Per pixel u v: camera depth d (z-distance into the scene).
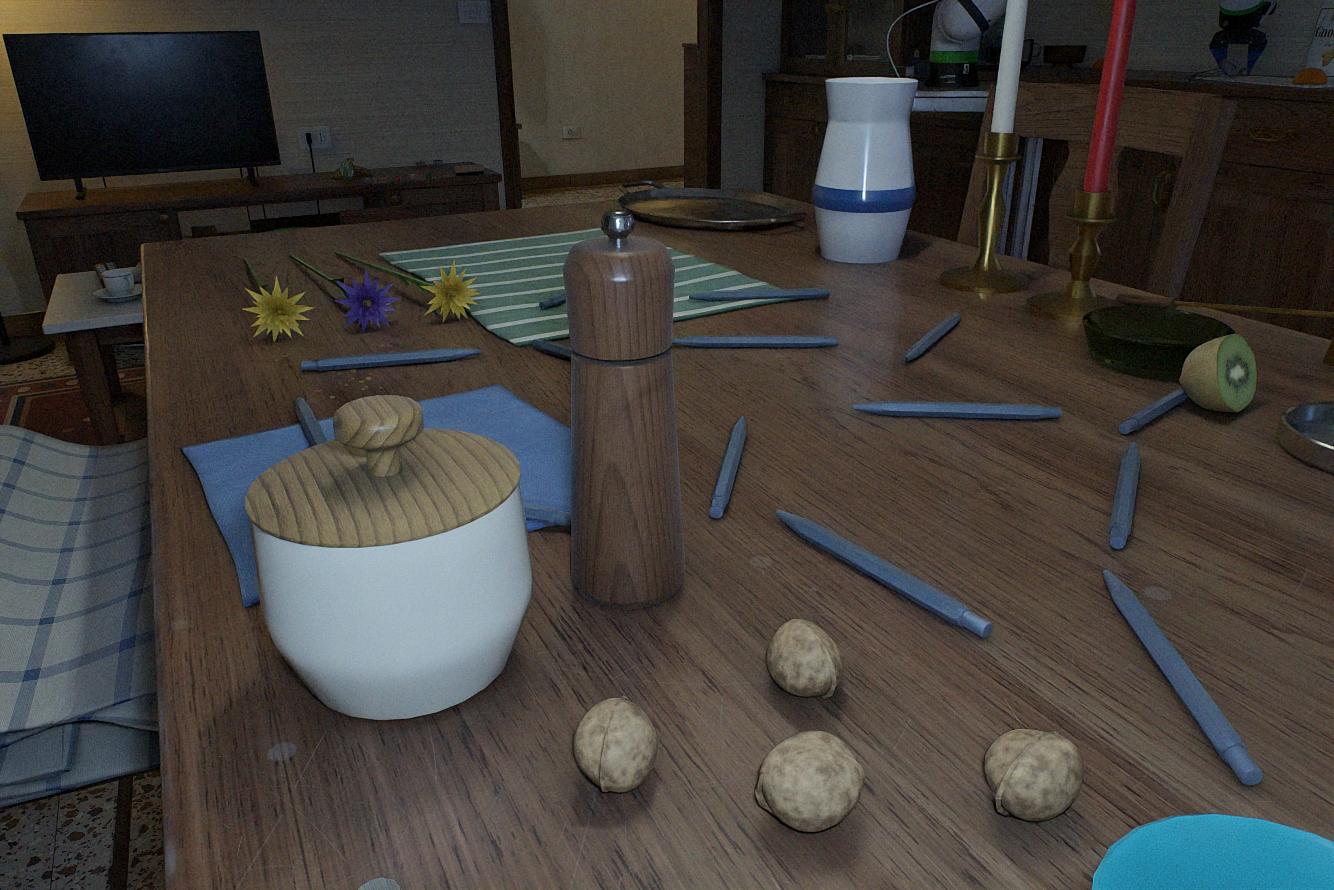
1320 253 2.362
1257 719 0.380
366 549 0.340
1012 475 0.584
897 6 3.660
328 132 3.689
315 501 0.362
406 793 0.348
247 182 3.456
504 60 3.886
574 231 1.259
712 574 0.483
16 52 3.007
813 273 1.052
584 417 0.425
